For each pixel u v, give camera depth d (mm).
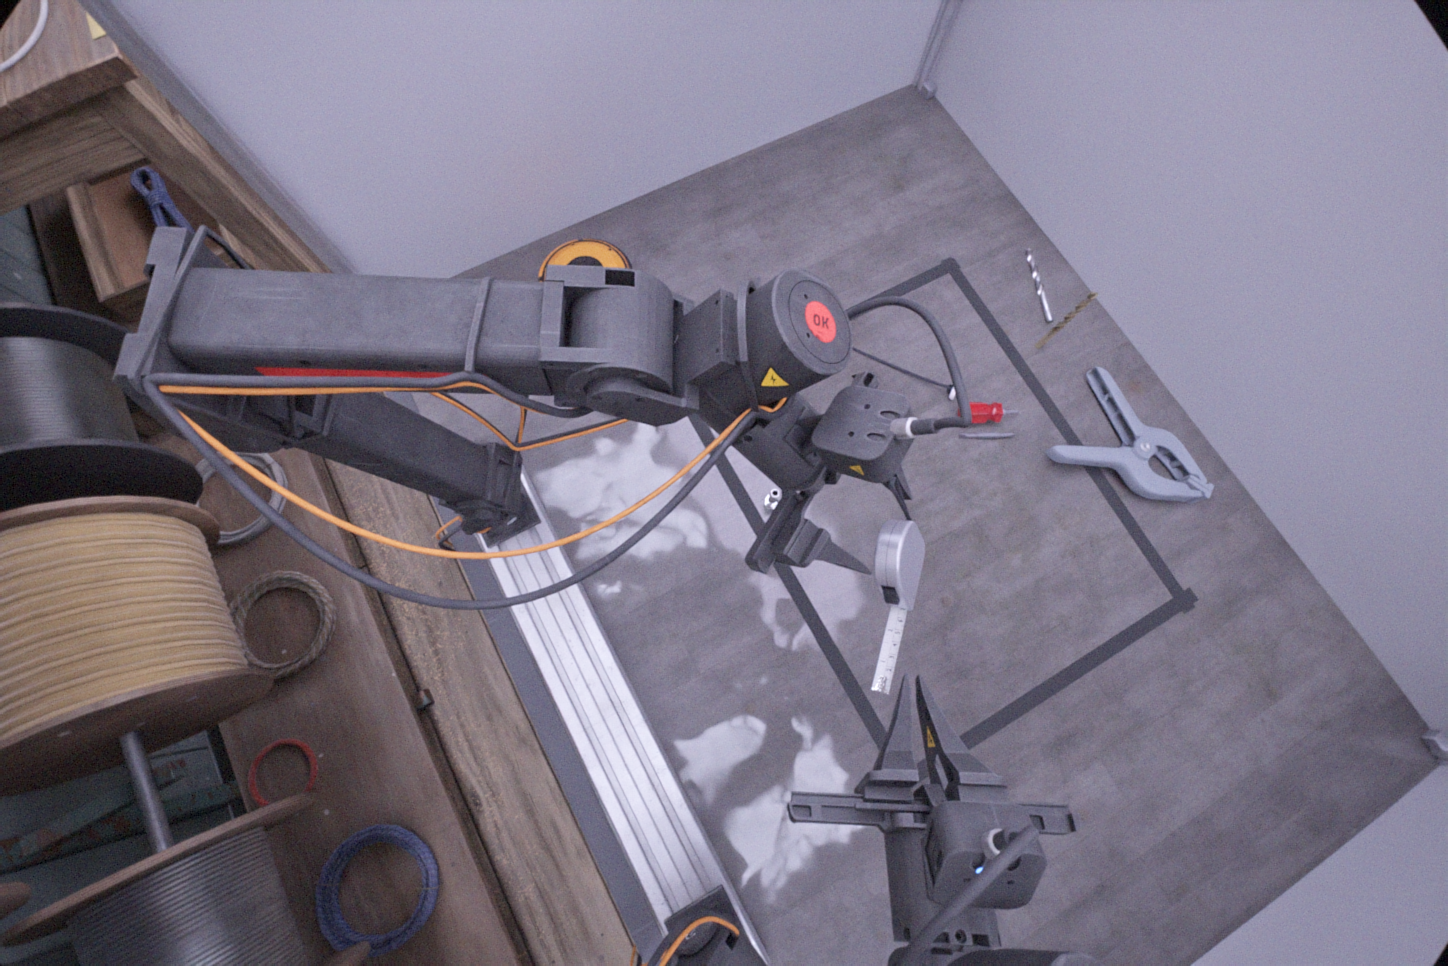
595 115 742
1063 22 738
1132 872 685
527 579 711
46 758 841
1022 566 775
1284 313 672
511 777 1491
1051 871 683
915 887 327
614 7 636
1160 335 820
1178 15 629
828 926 662
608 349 314
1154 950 665
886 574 445
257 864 884
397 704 1391
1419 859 623
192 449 1535
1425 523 643
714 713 717
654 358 323
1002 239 906
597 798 692
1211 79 630
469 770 1492
